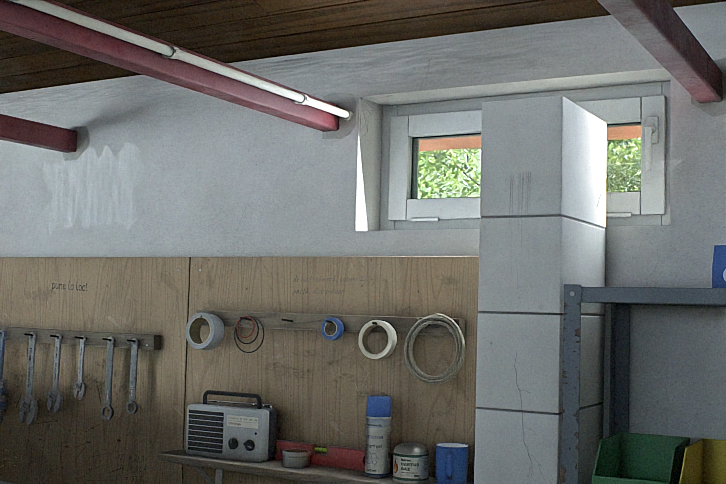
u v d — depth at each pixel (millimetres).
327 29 2624
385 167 2757
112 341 2959
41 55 3069
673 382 2191
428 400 2472
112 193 3104
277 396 2704
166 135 3006
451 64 2530
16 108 3366
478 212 2580
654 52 1791
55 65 3121
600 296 1904
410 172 2716
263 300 2751
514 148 2072
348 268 2618
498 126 2094
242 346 2776
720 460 2007
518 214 2057
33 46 3018
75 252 3169
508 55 2452
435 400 2462
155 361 2936
